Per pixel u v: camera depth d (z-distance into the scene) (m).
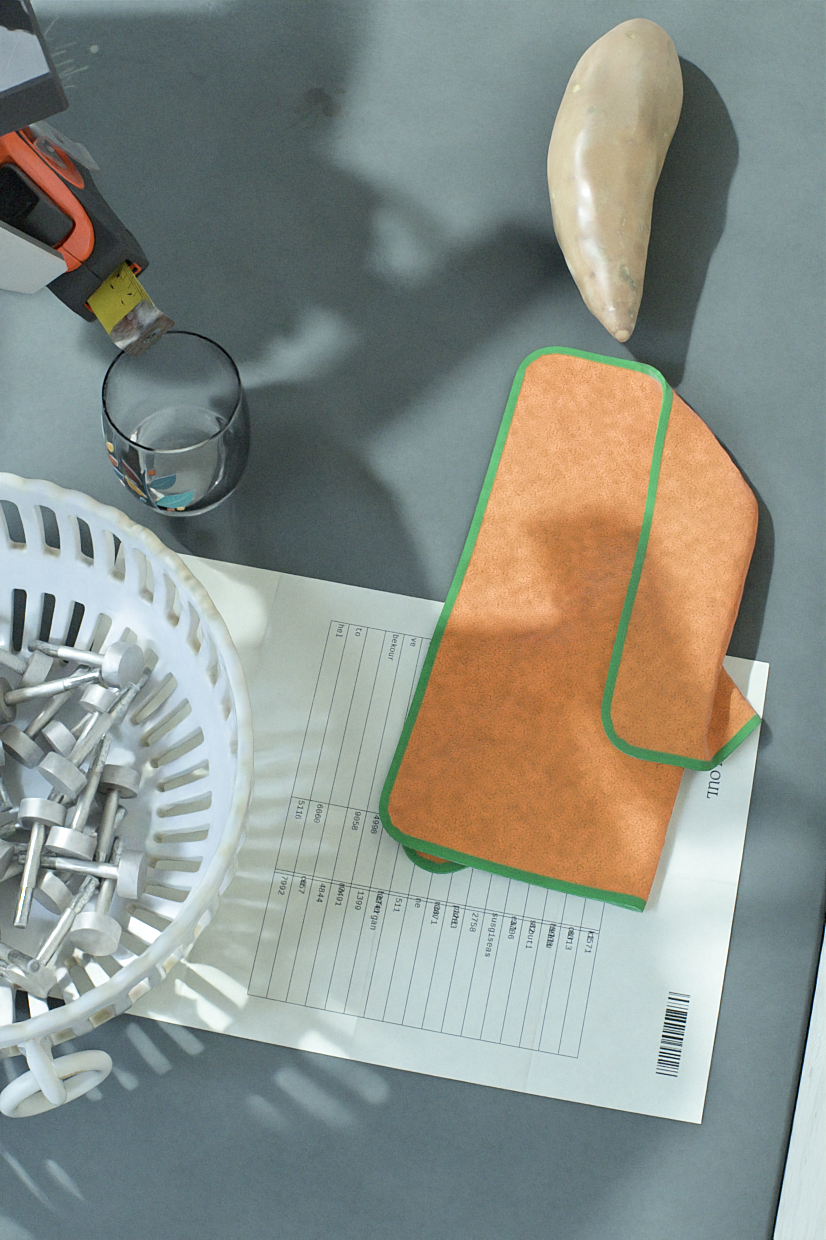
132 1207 0.834
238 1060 0.860
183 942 0.787
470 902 0.889
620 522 0.959
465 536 0.958
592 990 0.875
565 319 1.005
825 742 0.922
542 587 0.946
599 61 1.009
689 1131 0.852
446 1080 0.859
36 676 0.885
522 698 0.915
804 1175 0.802
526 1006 0.871
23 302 1.002
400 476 0.969
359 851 0.897
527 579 0.947
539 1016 0.870
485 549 0.953
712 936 0.885
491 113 1.053
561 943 0.883
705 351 1.000
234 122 1.047
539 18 1.079
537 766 0.905
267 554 0.952
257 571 0.947
